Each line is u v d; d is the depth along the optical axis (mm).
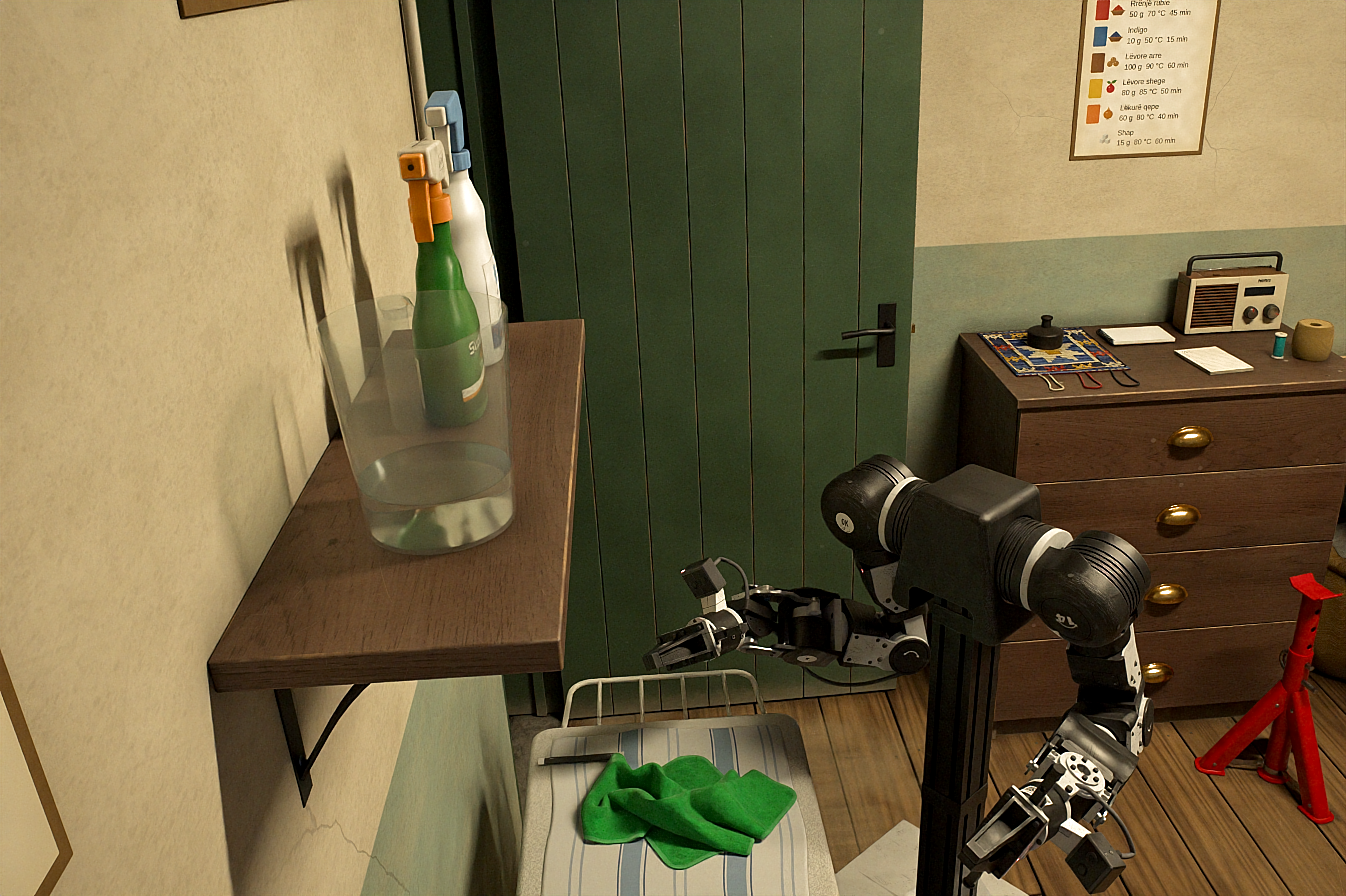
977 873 1129
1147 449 2472
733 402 2620
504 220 2447
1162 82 2571
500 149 2385
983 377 2664
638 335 2534
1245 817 2513
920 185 2644
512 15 2237
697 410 2621
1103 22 2511
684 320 2529
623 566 2772
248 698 694
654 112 2339
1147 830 2493
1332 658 2898
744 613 1468
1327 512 2564
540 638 639
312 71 929
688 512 2727
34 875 436
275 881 716
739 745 1473
